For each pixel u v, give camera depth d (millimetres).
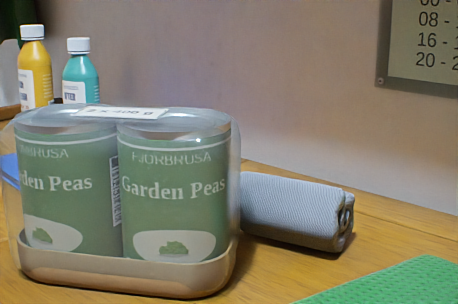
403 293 343
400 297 338
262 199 425
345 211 426
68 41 717
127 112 368
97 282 362
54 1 907
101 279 361
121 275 357
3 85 1103
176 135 329
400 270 369
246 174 439
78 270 362
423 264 377
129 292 361
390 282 355
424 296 339
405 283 354
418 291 345
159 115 360
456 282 354
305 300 324
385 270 370
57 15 908
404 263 379
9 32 985
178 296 355
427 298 337
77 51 721
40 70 768
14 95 1076
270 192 423
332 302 328
